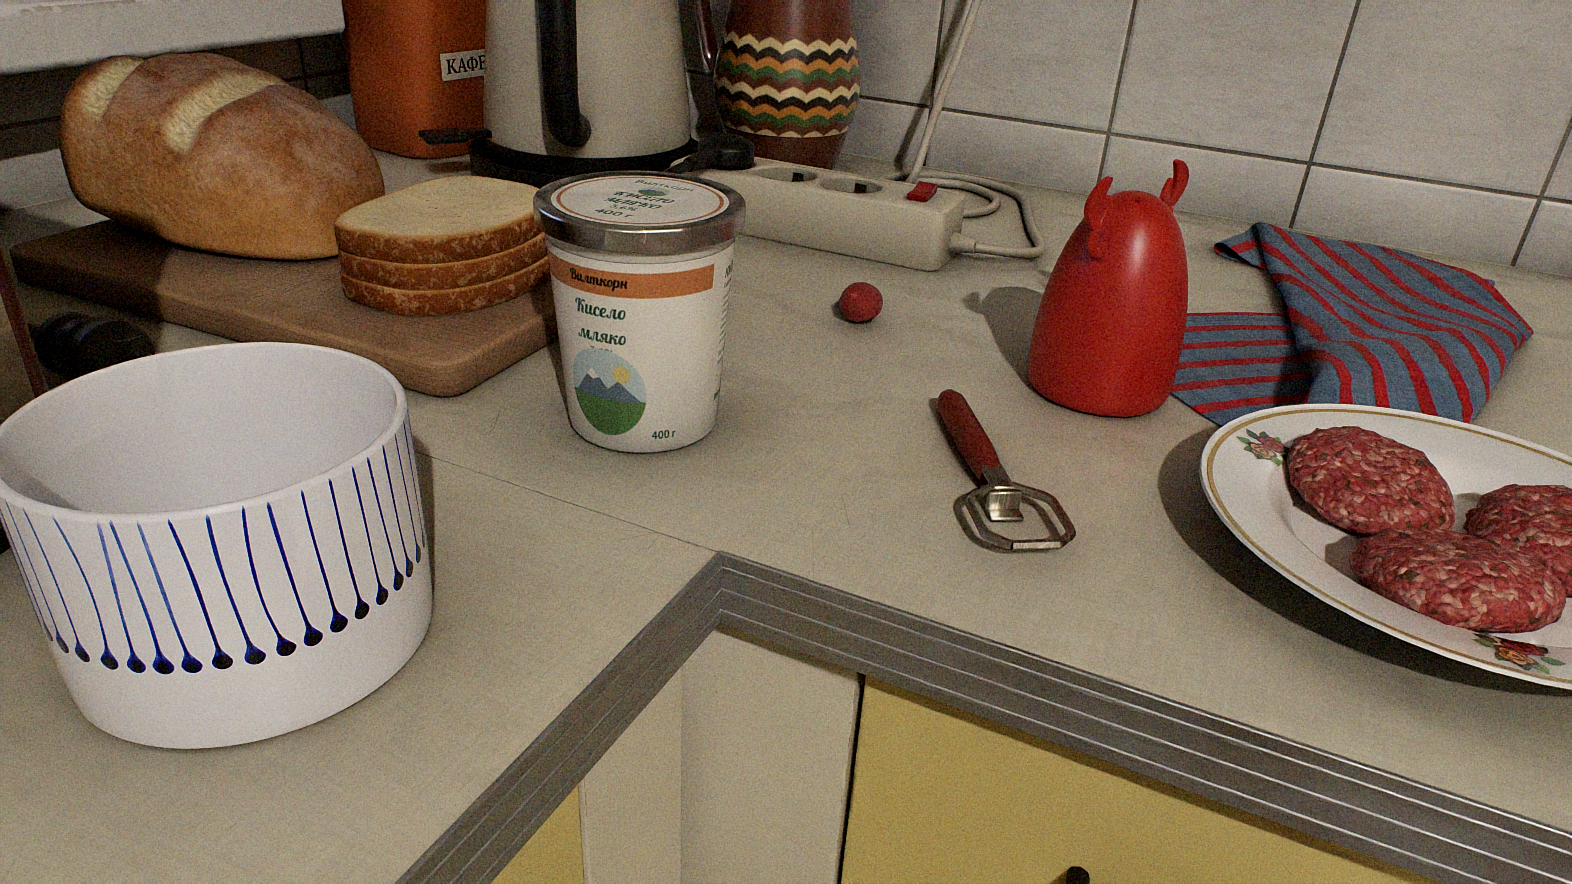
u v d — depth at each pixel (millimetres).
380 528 291
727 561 380
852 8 813
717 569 379
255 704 281
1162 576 384
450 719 300
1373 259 704
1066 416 495
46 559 256
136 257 556
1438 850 305
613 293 398
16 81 651
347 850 259
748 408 483
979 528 386
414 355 470
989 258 695
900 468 442
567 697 311
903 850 444
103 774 276
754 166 722
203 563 257
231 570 260
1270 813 325
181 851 256
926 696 366
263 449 350
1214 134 796
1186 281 480
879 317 591
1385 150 752
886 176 845
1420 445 450
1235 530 371
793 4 773
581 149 732
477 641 331
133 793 271
